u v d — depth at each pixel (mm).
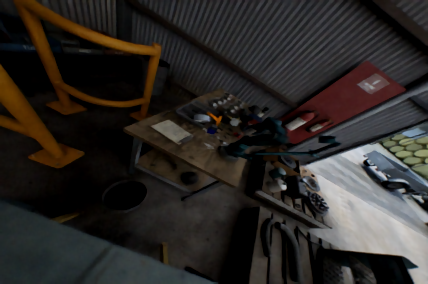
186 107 1060
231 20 1659
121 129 1574
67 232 281
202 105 1181
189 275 327
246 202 1686
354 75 1581
